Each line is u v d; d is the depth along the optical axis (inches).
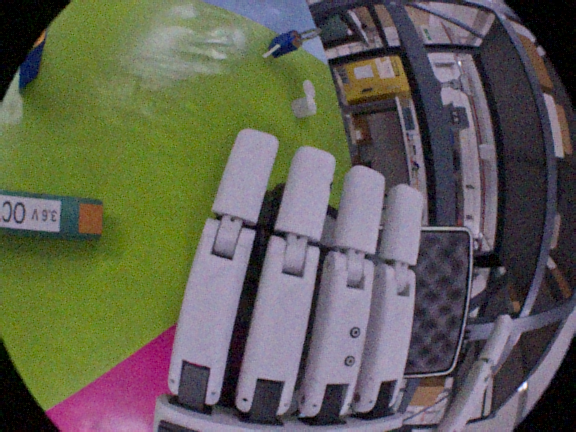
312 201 2.67
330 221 8.49
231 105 7.58
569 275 9.87
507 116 20.75
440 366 7.95
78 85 2.73
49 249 2.62
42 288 2.27
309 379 2.18
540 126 9.36
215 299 2.14
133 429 2.98
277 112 10.13
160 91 5.04
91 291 3.51
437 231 9.70
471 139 80.39
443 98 81.93
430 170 37.59
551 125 8.03
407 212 2.93
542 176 13.25
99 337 3.40
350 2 15.93
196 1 5.15
